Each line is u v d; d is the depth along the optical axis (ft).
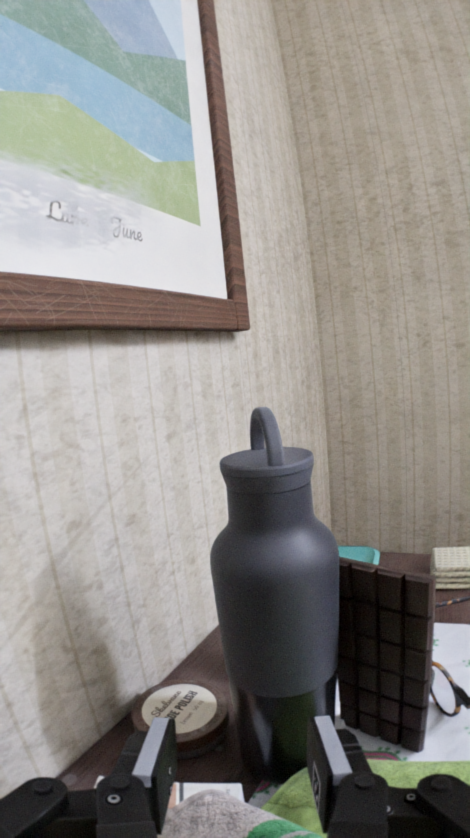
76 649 0.969
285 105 2.498
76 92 0.950
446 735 0.854
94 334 1.090
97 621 1.041
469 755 0.772
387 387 2.576
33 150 0.853
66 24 0.890
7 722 0.763
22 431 0.892
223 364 1.666
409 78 2.188
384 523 2.687
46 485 0.942
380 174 2.393
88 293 0.976
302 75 2.486
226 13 1.818
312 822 0.551
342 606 0.873
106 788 0.277
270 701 0.738
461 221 2.228
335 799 0.284
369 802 0.254
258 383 1.930
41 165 0.876
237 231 1.649
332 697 0.790
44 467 0.940
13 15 0.744
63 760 0.871
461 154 2.152
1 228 0.794
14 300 0.798
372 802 0.253
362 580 0.822
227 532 0.791
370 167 2.412
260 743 0.768
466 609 1.389
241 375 1.792
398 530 2.649
